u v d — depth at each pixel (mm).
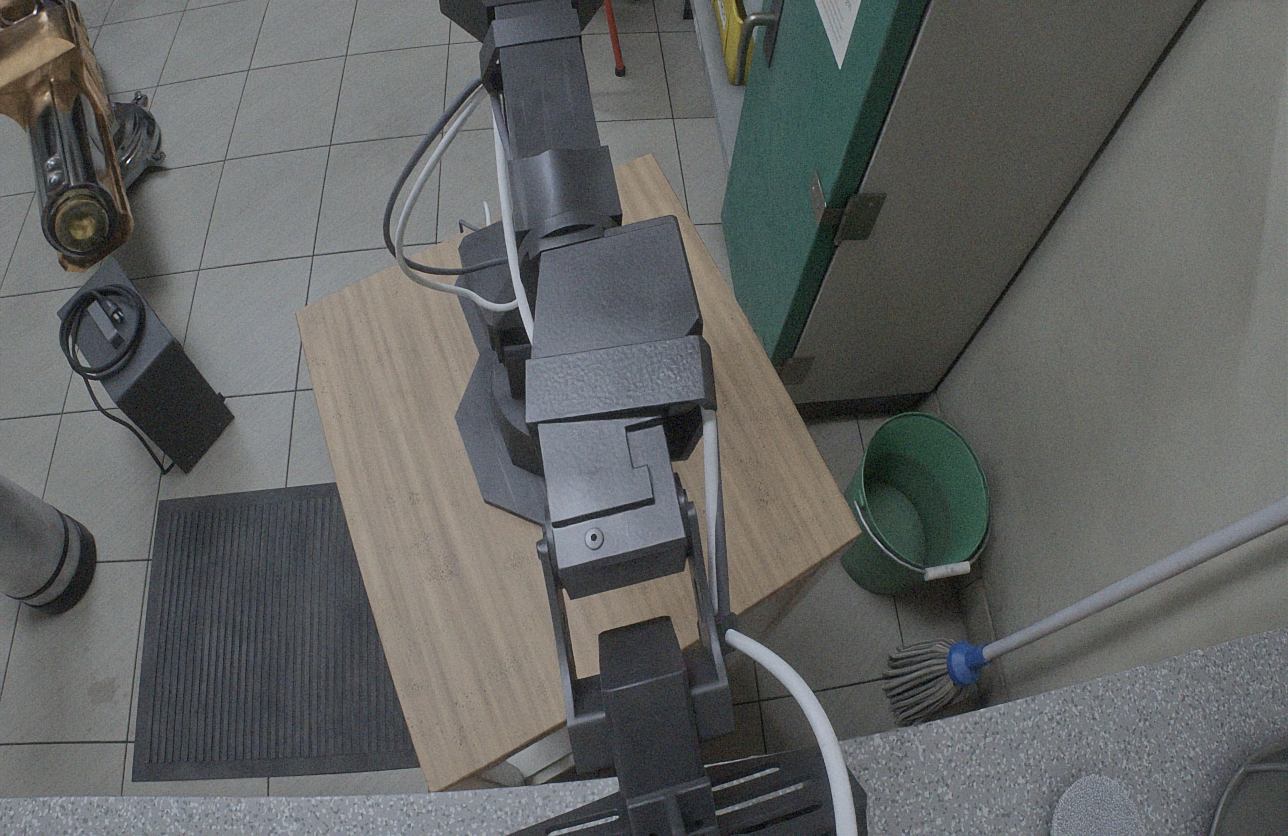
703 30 1931
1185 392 823
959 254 1126
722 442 736
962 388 1420
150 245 1709
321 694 1299
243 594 1365
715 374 767
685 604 666
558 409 243
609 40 2083
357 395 734
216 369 1572
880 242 1083
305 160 1841
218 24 2078
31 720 1222
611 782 465
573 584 238
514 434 652
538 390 247
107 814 426
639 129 1934
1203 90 751
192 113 1909
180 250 1706
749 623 1026
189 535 1404
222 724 1258
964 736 485
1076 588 1067
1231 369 747
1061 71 818
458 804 453
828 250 1092
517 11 338
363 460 706
